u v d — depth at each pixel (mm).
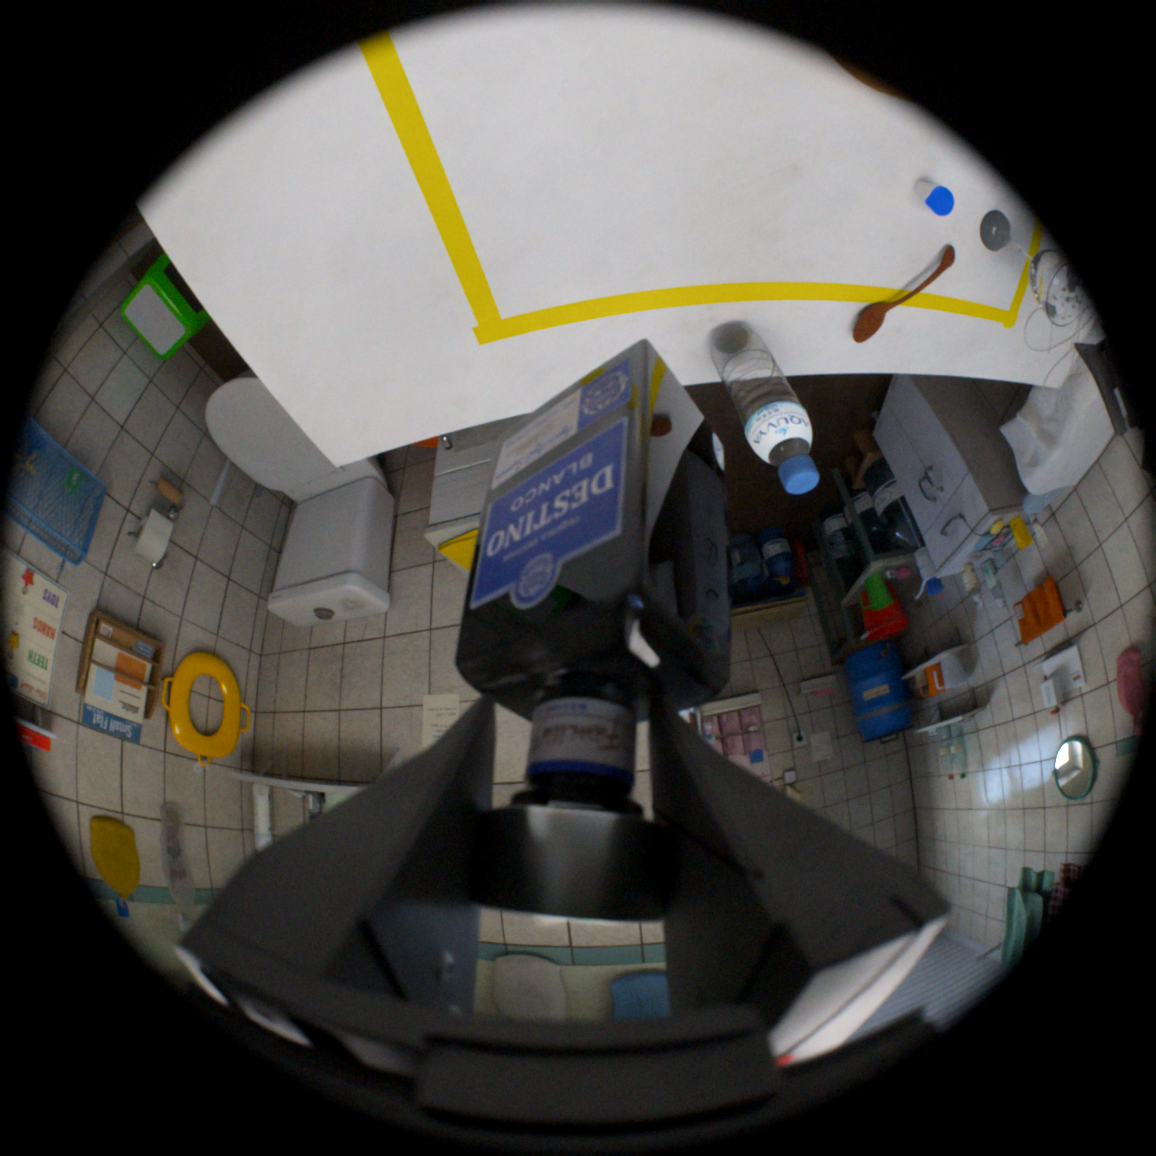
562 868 66
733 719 2503
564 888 64
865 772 2215
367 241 289
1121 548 540
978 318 345
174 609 944
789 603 2512
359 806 54
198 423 1067
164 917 518
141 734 721
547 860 67
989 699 1352
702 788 63
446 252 319
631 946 741
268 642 1309
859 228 285
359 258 303
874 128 171
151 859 585
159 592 891
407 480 1439
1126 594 527
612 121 216
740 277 363
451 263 331
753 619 2583
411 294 353
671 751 80
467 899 68
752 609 2528
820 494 2273
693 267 355
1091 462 593
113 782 568
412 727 1069
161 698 829
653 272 361
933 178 196
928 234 264
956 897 1310
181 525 1001
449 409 501
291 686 1210
